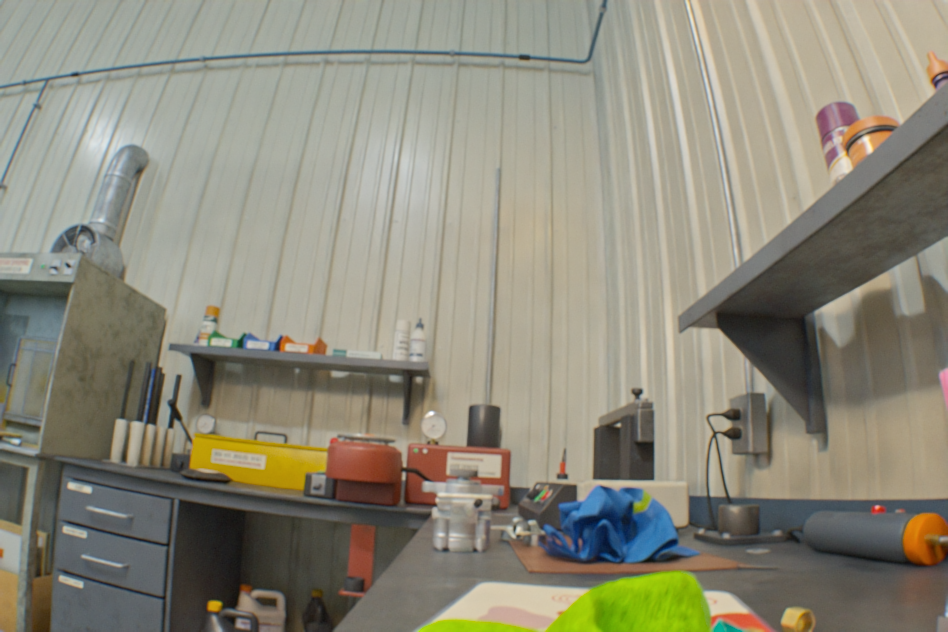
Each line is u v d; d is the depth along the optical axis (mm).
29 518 1393
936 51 514
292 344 2029
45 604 1479
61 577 1347
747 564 540
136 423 1756
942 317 525
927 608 272
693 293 1418
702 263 1359
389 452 1368
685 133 1486
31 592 1346
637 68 1980
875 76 638
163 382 2066
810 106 836
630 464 1019
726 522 786
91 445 1740
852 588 372
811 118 836
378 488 1461
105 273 1808
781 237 583
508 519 1250
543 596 411
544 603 386
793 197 911
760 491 948
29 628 1303
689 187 1436
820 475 780
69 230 2183
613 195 2296
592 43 2540
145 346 2118
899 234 510
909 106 584
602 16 2352
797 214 904
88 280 1706
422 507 1509
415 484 1642
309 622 1690
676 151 1566
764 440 937
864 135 483
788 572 482
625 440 1051
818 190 832
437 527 675
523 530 787
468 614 345
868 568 448
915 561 416
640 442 1032
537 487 1210
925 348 568
